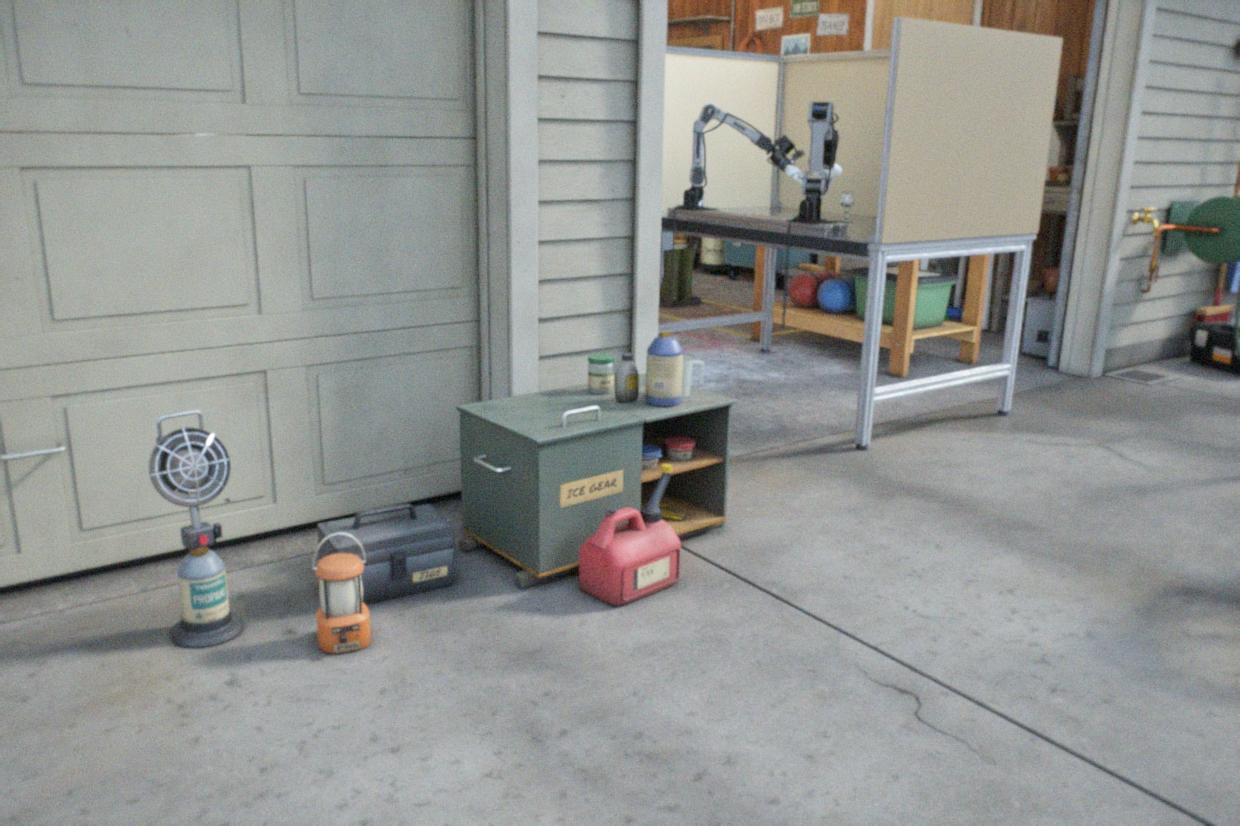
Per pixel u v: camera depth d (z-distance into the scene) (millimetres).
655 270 3138
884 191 3419
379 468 2936
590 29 2844
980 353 5417
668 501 3006
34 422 2370
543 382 3028
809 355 5279
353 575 2159
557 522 2496
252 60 2473
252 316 2616
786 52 7773
